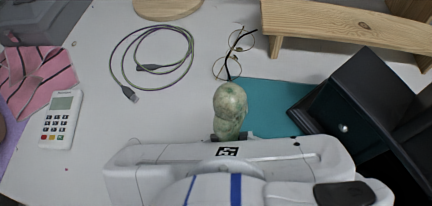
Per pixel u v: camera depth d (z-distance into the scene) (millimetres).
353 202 81
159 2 461
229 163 139
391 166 271
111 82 387
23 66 422
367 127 227
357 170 273
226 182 92
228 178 96
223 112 162
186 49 416
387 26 338
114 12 486
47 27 387
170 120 347
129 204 144
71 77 397
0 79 396
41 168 310
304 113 320
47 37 400
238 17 454
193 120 346
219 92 160
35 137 338
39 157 320
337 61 392
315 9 356
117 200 146
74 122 339
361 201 80
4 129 330
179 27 440
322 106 284
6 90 377
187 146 198
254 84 371
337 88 238
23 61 428
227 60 399
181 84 379
